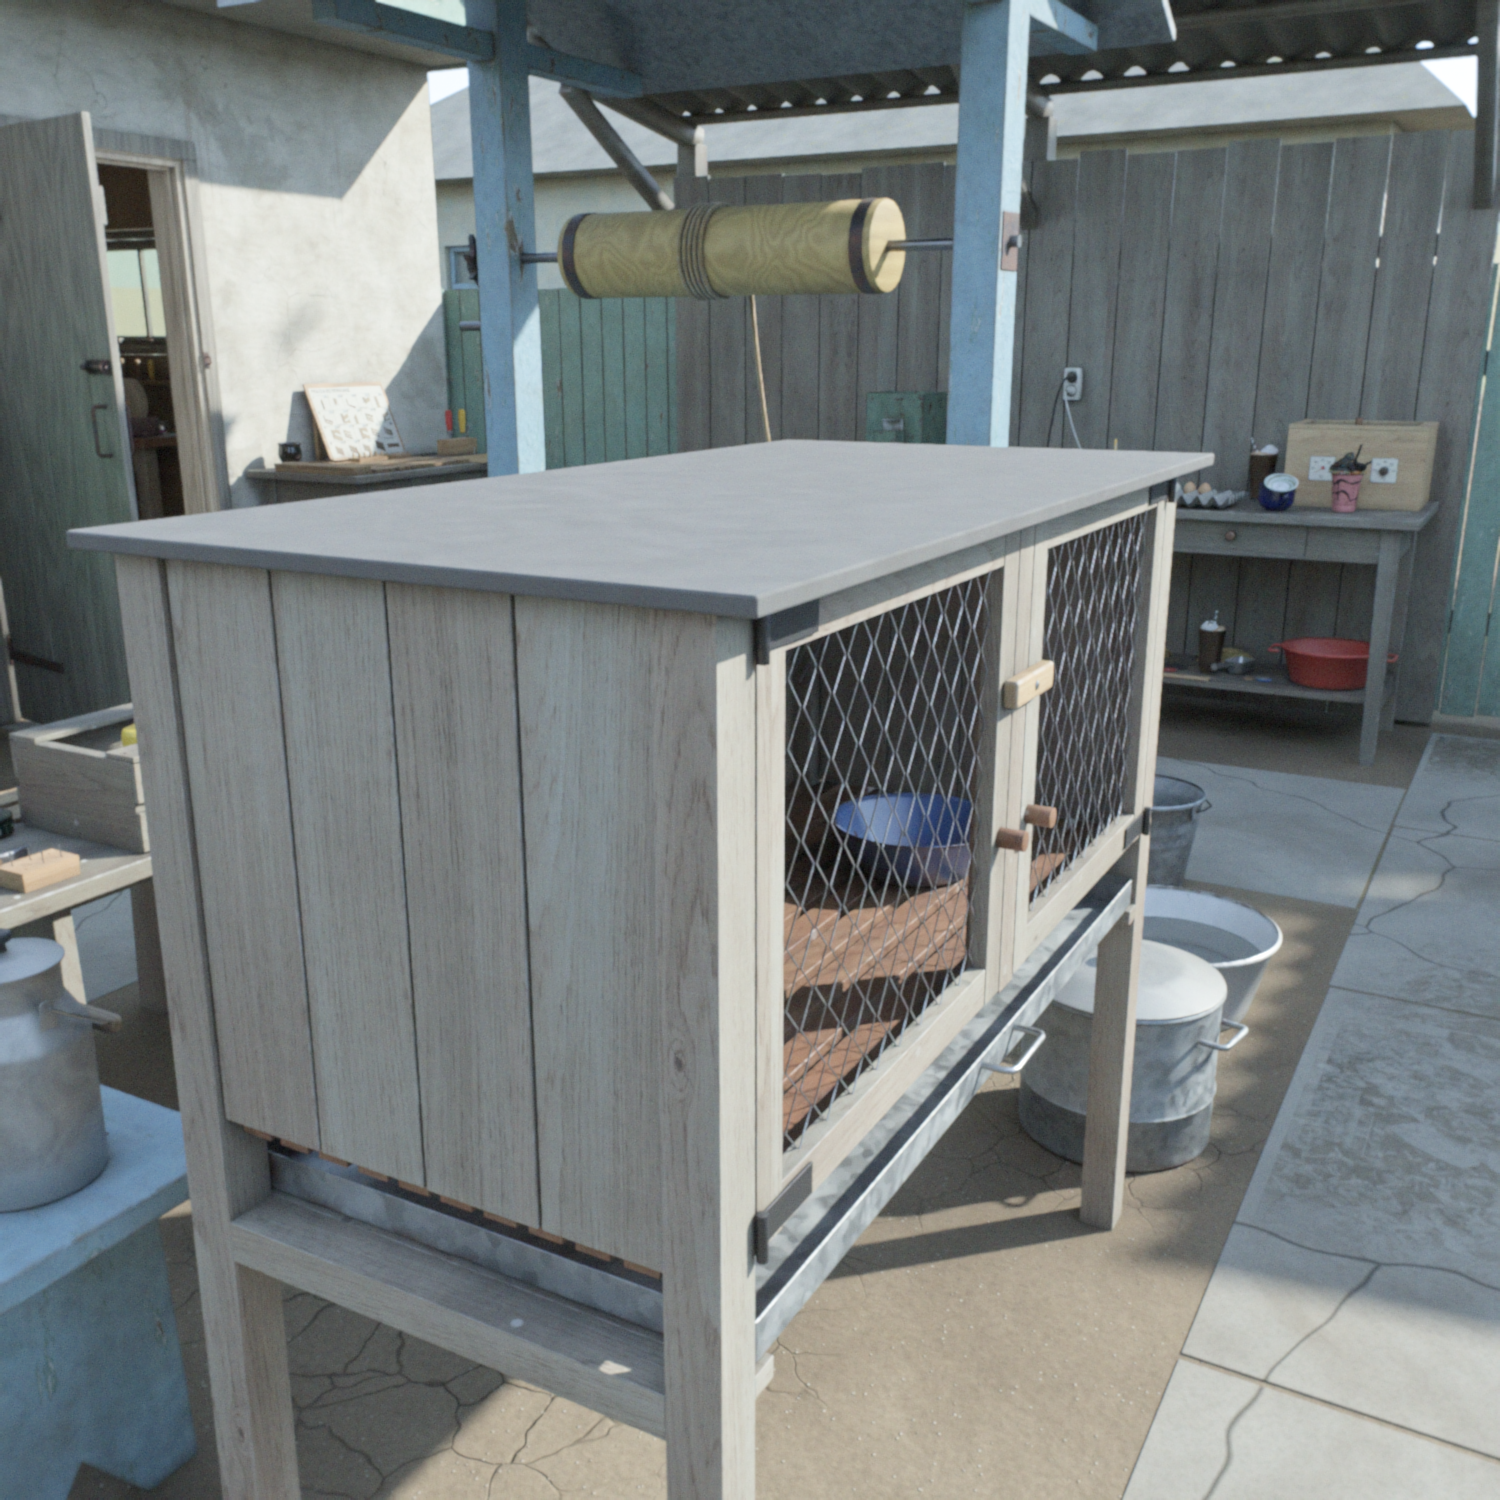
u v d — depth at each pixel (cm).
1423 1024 282.2
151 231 735.9
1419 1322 197.5
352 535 113.6
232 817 118.7
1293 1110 250.9
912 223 540.3
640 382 631.0
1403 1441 176.5
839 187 550.8
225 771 117.8
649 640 94.5
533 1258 120.8
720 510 129.8
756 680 96.8
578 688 98.2
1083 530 158.0
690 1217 103.8
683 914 97.7
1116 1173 215.0
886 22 314.8
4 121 476.2
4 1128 142.5
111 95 509.7
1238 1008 278.2
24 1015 142.7
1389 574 435.9
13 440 467.1
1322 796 421.7
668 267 294.1
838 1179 136.9
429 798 107.4
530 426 329.5
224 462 569.5
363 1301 124.3
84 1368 158.9
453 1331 119.5
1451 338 464.2
